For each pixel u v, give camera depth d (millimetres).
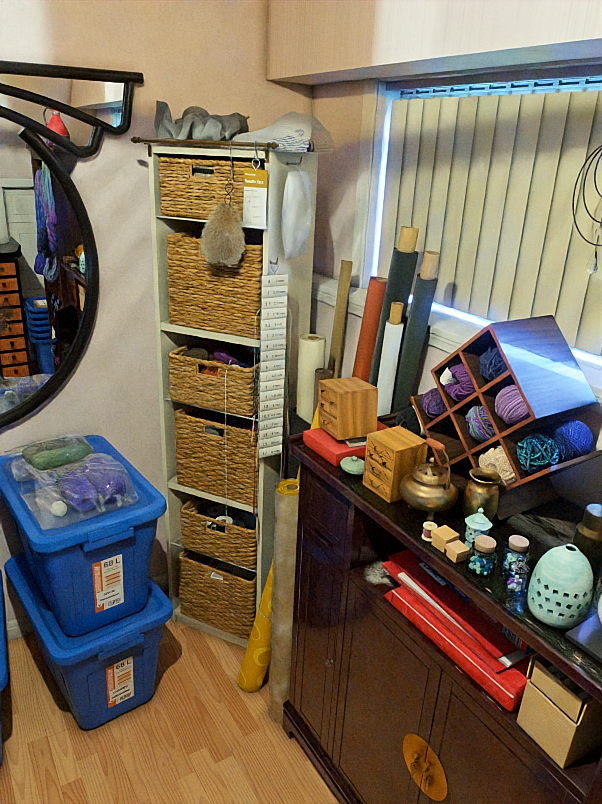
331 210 2315
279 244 1864
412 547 1289
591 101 1427
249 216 1762
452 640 1295
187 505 2348
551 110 1524
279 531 1834
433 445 1312
